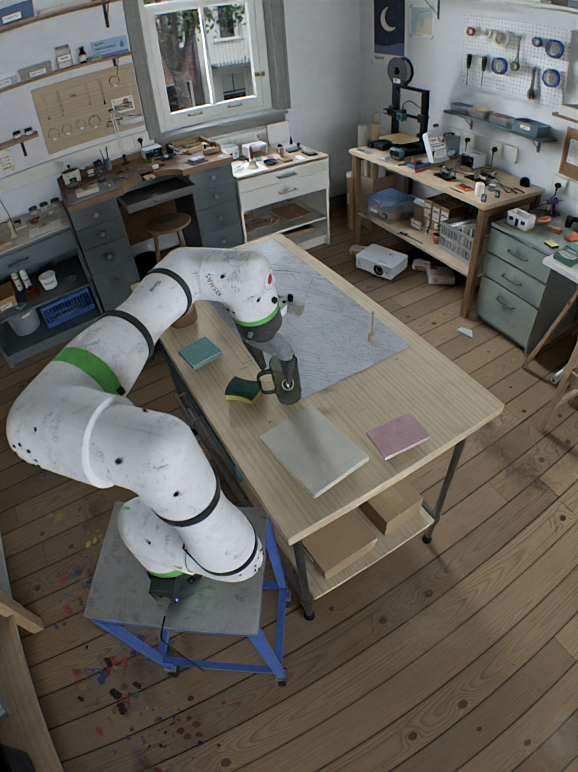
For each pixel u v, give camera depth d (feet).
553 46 6.351
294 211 11.595
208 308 5.114
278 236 6.286
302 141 11.669
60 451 1.692
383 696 4.533
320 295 5.156
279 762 4.038
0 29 5.745
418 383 4.094
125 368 2.154
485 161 9.235
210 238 9.981
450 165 9.075
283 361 3.370
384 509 5.152
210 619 3.086
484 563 5.625
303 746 4.166
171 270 2.641
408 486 5.350
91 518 6.421
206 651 5.017
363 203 12.191
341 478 3.280
